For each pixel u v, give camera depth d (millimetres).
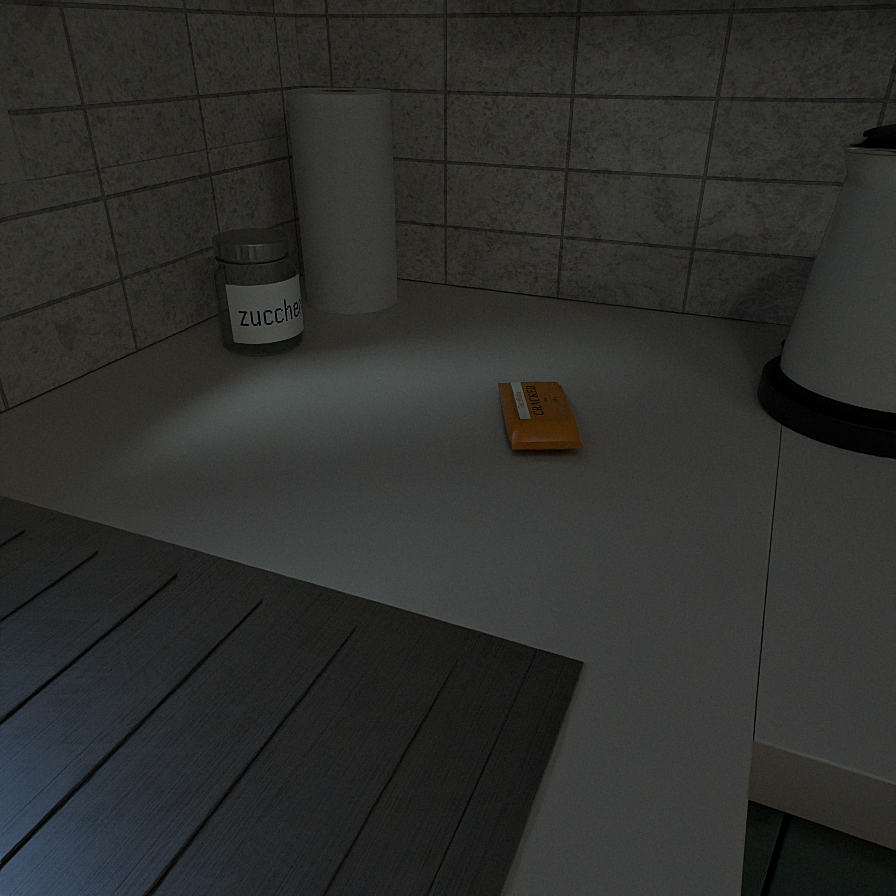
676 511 519
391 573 459
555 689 374
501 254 941
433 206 948
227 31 814
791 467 573
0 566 461
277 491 541
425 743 346
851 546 485
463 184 921
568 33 806
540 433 583
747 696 375
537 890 291
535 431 583
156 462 578
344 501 530
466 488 545
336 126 789
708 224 834
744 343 802
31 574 454
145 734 351
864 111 738
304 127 799
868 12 706
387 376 725
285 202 959
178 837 304
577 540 489
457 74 868
